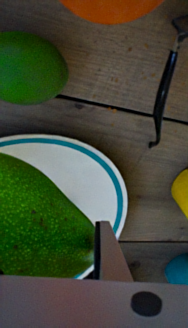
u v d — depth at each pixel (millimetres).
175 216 558
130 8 256
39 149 384
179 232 585
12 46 287
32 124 383
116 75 387
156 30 374
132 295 79
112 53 371
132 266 590
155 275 630
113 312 74
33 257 151
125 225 527
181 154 488
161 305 74
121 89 398
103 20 255
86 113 399
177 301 78
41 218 152
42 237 152
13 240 145
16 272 150
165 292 81
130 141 444
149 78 404
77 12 245
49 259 157
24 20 323
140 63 389
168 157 482
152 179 495
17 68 287
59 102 380
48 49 300
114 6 251
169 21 374
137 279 616
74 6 242
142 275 615
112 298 78
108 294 79
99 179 439
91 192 453
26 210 148
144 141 452
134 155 459
